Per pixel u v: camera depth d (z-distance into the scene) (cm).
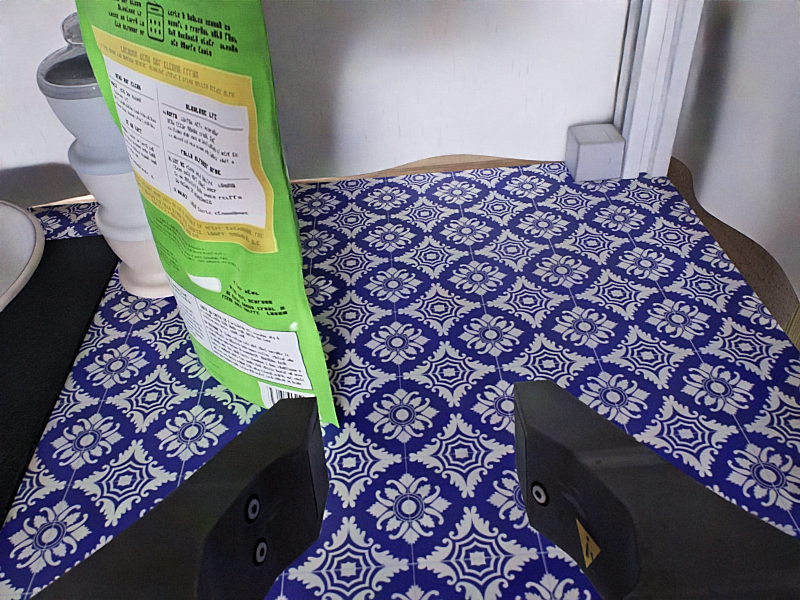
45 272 49.7
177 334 43.8
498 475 33.6
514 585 29.0
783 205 44.2
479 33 53.9
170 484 34.4
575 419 13.5
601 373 38.6
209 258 31.4
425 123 58.6
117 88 31.5
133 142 32.2
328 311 44.6
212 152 27.1
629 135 53.0
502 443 35.1
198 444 36.4
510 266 47.2
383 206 54.8
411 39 53.2
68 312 45.7
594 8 50.7
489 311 43.5
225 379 38.8
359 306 44.8
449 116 58.7
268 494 13.0
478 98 57.5
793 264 43.4
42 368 41.4
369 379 39.4
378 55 52.9
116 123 35.4
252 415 37.8
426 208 54.1
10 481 34.7
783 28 40.5
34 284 48.6
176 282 36.2
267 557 13.0
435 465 34.3
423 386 38.7
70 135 55.8
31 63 51.6
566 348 40.4
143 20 27.7
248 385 37.4
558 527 13.4
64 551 31.7
